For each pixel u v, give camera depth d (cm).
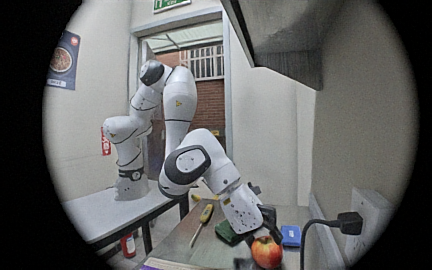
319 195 56.4
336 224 21.0
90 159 113.9
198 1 133.4
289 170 115.9
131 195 71.2
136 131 75.4
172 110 49.0
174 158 37.1
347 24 30.2
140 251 131.0
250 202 38.9
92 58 116.1
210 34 264.3
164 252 41.5
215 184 41.0
